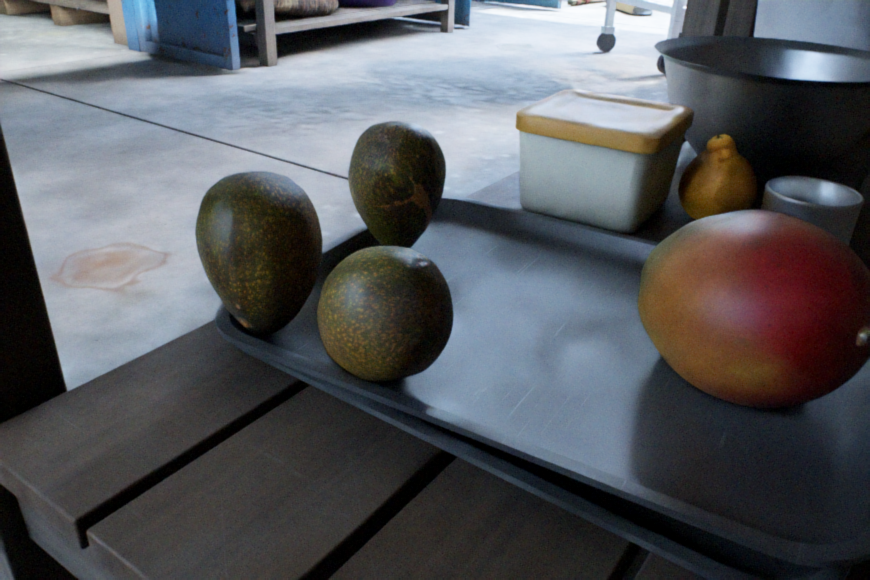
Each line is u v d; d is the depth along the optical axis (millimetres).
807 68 900
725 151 667
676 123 653
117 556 326
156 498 357
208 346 480
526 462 385
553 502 343
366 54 2509
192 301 942
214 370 456
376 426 412
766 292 346
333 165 1444
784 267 349
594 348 453
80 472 372
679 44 894
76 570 416
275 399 436
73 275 995
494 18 3423
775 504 338
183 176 1360
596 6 3984
